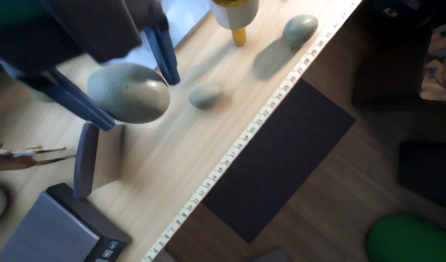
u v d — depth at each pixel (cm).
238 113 40.1
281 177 124.1
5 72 48.5
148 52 41.5
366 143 116.7
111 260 42.8
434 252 85.8
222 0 22.2
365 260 117.9
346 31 117.5
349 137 118.1
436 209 112.1
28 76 7.9
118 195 44.6
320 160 120.4
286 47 38.5
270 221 126.0
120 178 44.4
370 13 102.1
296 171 122.7
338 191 119.5
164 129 42.6
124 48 8.5
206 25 40.9
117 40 8.0
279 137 124.0
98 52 7.7
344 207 119.1
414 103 73.8
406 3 92.1
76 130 46.0
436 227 102.0
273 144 124.6
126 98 13.5
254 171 126.7
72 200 43.3
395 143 114.4
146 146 43.3
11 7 6.4
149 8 9.8
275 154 124.5
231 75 40.2
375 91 93.3
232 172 128.9
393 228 105.9
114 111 14.1
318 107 120.1
